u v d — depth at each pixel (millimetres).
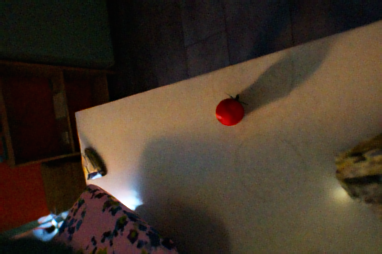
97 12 1513
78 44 1399
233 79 187
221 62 1029
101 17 1535
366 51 122
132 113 315
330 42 134
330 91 137
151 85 1453
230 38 977
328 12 707
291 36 796
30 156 1549
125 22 1572
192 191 245
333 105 137
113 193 404
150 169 301
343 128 135
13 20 1139
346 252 144
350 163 126
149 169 303
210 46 1062
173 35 1236
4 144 1196
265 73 166
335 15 695
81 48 1413
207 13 1048
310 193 155
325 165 145
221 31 1006
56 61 1388
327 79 138
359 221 136
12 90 1486
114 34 1675
